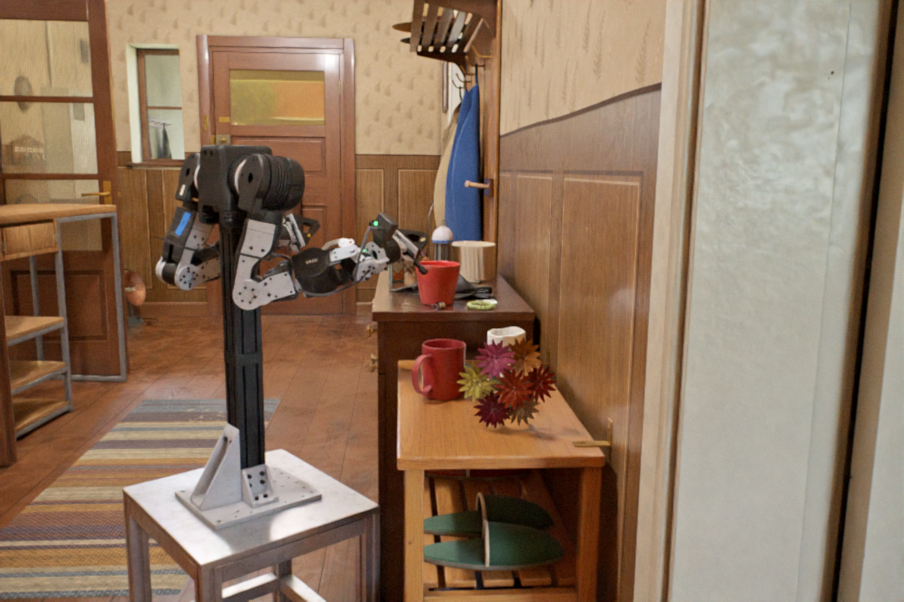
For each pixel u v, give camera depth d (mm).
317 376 4504
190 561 1481
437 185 3394
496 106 2507
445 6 2489
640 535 991
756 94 837
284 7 5953
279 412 3836
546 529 1387
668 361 904
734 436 903
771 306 879
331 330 5779
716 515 918
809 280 877
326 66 6047
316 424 3663
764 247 867
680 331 894
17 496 2833
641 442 1043
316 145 6149
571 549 1324
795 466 914
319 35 6004
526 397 1224
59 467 3108
